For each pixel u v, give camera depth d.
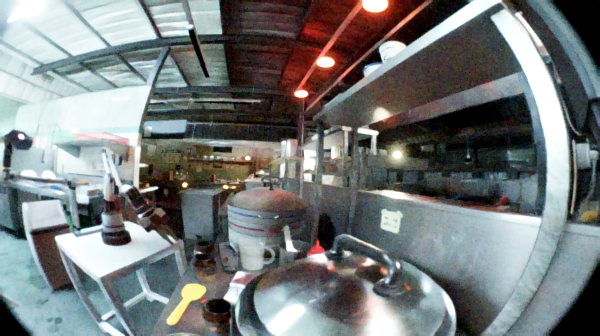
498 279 0.160
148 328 0.514
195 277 0.483
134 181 1.679
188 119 6.583
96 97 1.512
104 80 2.381
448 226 0.347
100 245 0.465
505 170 1.531
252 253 0.893
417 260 0.413
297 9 1.443
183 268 0.728
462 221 0.308
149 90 1.712
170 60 2.412
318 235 1.247
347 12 1.411
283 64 2.967
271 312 0.149
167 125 3.810
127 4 0.852
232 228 0.967
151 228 0.419
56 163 1.278
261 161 7.261
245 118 6.821
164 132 3.794
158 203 3.560
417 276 0.175
